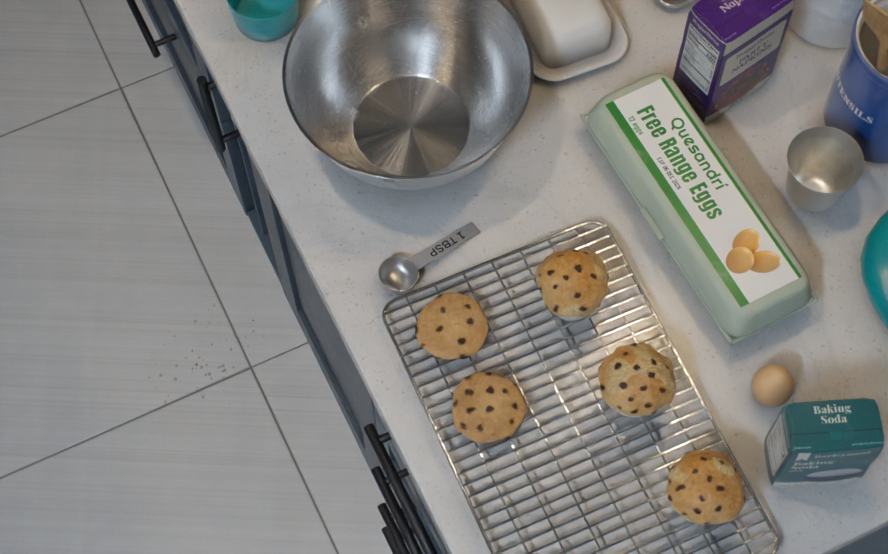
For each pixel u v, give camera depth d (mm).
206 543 2455
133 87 2810
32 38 2858
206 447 2523
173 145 2759
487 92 1705
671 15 1778
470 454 1559
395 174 1692
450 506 1537
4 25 2870
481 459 1557
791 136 1710
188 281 2647
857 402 1459
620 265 1646
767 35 1621
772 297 1553
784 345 1606
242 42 1768
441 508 1536
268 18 1718
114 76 2823
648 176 1612
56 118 2784
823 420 1451
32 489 2495
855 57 1576
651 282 1637
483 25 1686
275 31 1747
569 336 1593
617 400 1501
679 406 1560
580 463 1537
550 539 1522
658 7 1783
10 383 2572
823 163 1668
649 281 1638
